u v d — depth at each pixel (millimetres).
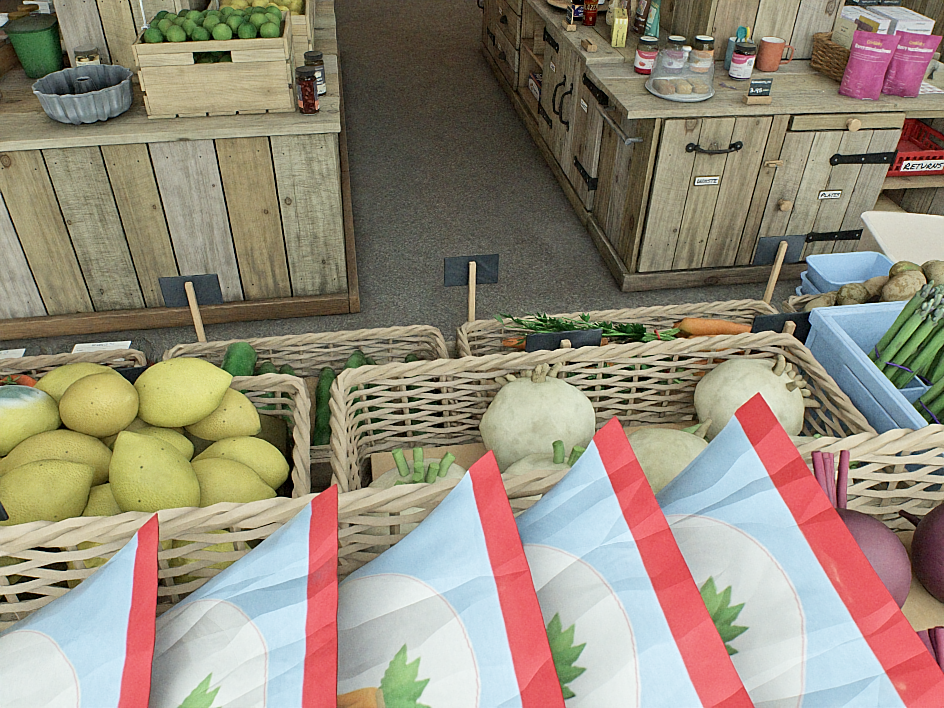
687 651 276
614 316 1128
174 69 1959
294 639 304
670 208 2348
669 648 279
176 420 630
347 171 3105
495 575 321
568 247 2757
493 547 331
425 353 1224
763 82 2175
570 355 761
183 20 2011
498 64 4192
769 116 2213
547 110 3261
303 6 2500
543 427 666
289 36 2071
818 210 2444
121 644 319
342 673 327
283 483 669
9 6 5544
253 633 314
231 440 634
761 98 2190
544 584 329
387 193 3081
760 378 704
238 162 2075
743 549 317
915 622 422
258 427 682
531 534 351
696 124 2183
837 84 2377
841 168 2356
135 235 2156
